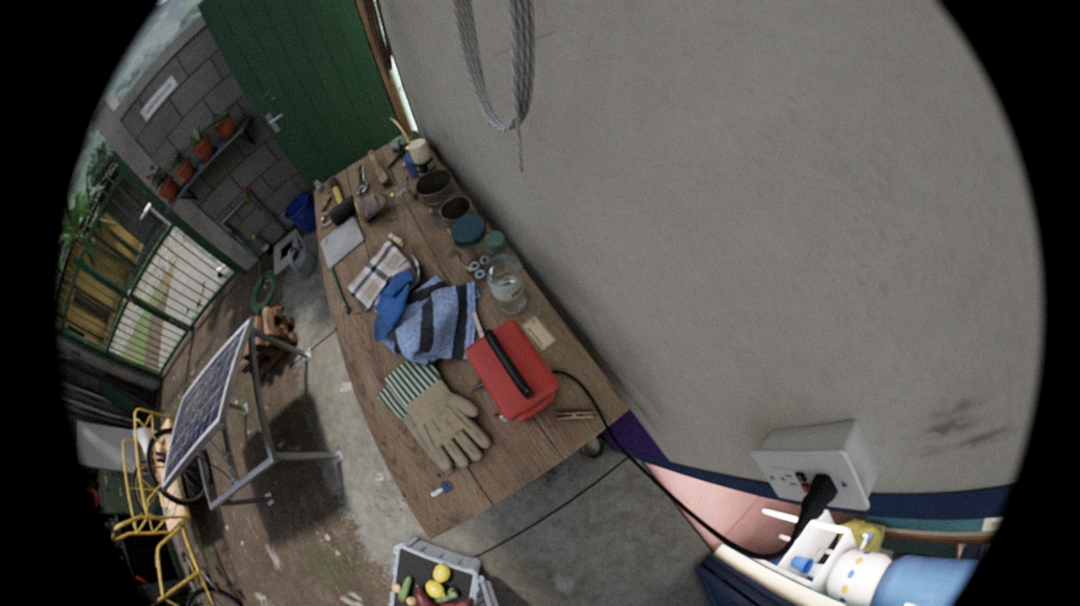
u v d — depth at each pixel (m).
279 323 1.317
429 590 0.722
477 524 1.069
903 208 0.055
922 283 0.056
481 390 0.532
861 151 0.064
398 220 0.708
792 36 0.057
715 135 0.137
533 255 0.625
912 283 0.063
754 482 0.282
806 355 0.154
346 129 1.365
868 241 0.082
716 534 0.166
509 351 0.338
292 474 1.059
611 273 0.368
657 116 0.165
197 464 0.883
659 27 0.111
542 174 0.370
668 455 0.563
